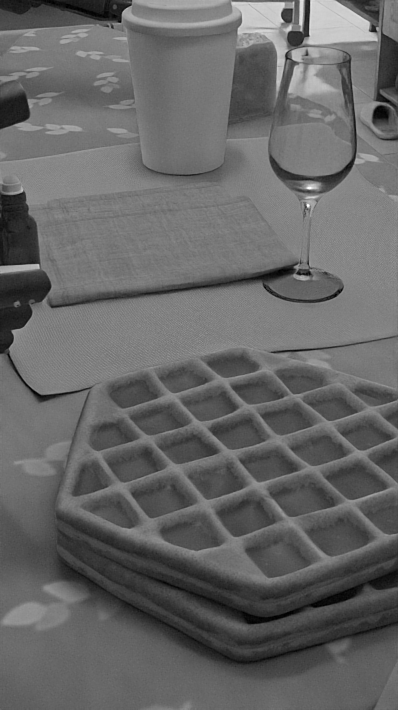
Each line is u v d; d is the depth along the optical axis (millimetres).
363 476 507
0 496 543
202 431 531
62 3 1001
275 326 688
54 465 565
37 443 582
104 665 448
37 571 497
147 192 867
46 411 608
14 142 974
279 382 569
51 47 1239
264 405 549
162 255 765
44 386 625
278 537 465
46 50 1229
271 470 512
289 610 446
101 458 511
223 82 873
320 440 532
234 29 859
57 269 750
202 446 527
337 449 523
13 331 680
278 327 687
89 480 504
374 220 826
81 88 1108
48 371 641
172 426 543
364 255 776
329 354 660
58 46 1243
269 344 667
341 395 563
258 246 776
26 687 438
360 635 463
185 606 453
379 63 3849
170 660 451
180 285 725
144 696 434
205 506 479
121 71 1158
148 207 836
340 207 846
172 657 452
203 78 858
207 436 528
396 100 3782
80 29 1307
